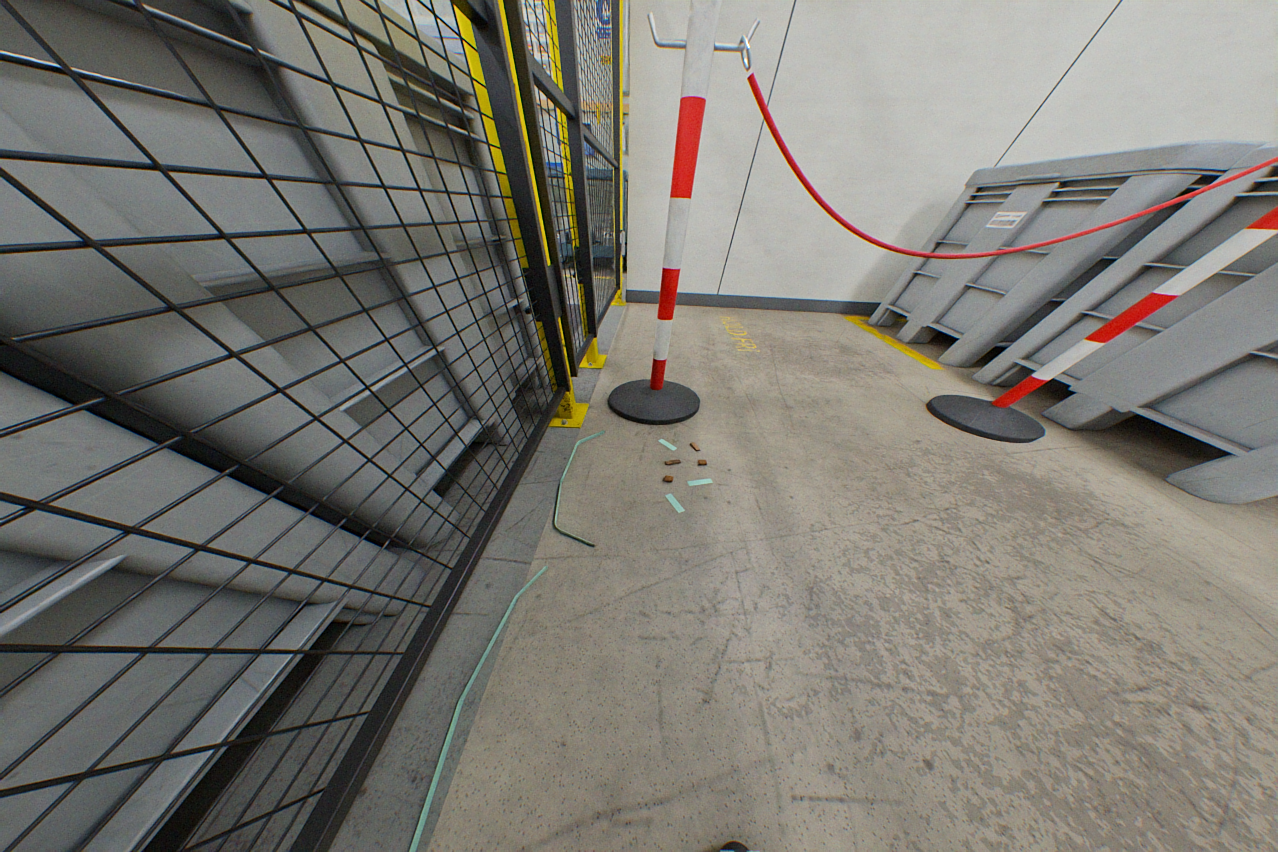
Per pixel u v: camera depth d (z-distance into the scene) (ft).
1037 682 1.366
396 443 1.509
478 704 1.225
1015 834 1.020
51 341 0.600
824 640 1.465
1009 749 1.186
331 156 1.002
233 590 0.912
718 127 4.371
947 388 3.796
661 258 5.832
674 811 1.028
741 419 3.016
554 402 2.219
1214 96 3.967
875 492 2.282
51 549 0.570
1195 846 1.016
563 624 1.472
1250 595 1.746
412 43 1.222
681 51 3.836
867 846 0.988
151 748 0.786
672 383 3.360
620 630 1.462
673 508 2.076
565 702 1.242
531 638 1.419
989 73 3.885
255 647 0.985
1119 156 2.880
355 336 1.237
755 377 3.812
